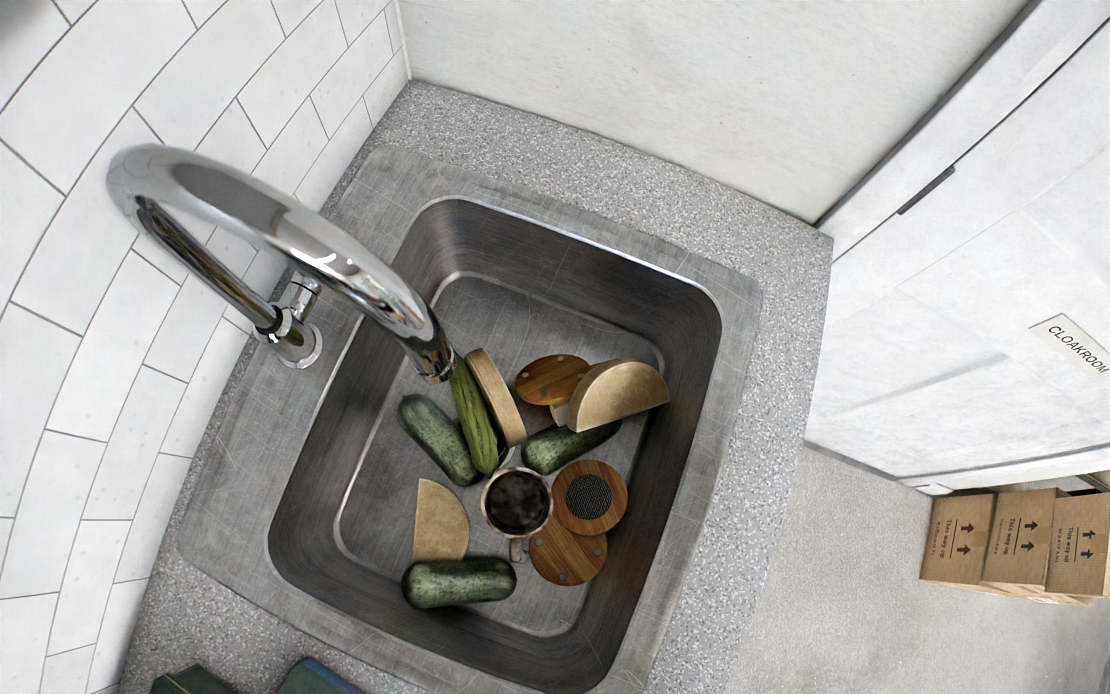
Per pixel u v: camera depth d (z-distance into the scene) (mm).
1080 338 466
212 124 326
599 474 625
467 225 608
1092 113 240
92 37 189
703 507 467
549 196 566
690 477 477
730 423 493
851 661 1203
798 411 505
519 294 711
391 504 616
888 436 1149
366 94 530
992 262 473
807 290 550
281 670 397
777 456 489
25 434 232
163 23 234
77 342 267
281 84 383
